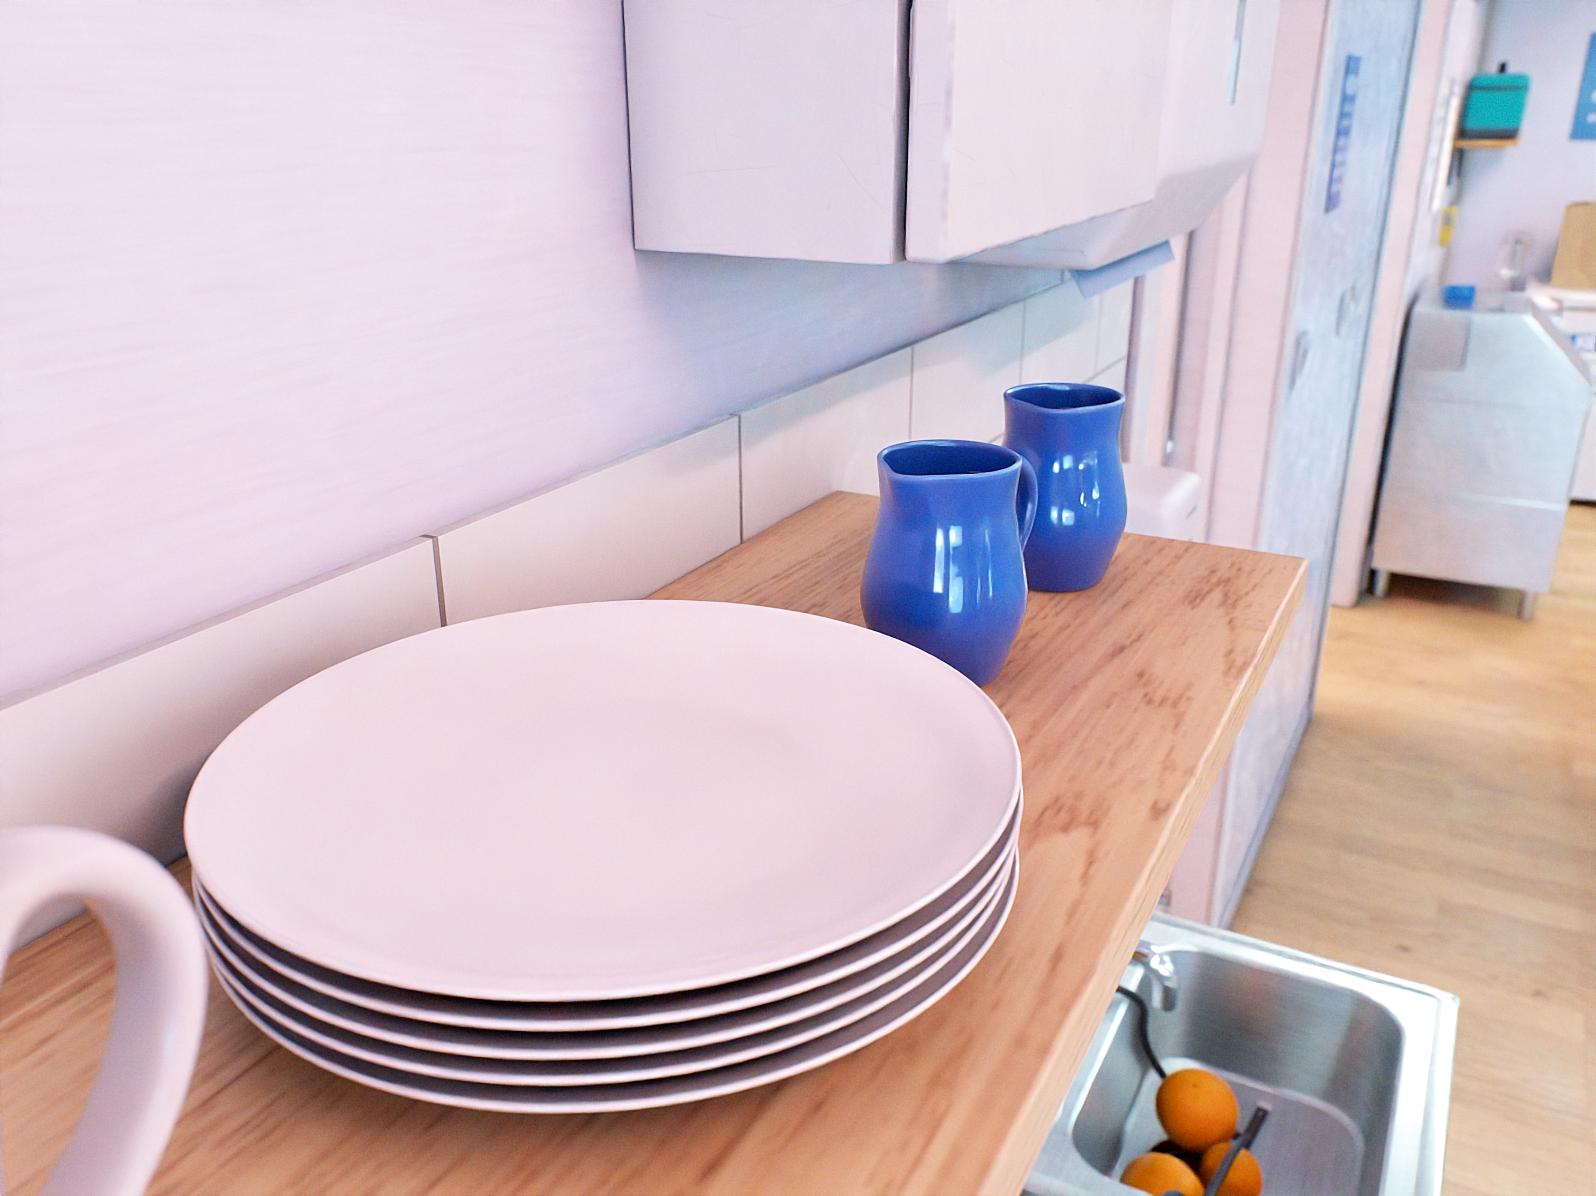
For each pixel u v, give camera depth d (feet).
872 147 1.509
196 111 1.125
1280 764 10.642
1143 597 1.817
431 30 1.342
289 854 0.987
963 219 1.545
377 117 1.298
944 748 1.132
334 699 1.201
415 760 1.155
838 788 1.111
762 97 1.553
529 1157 0.866
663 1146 0.874
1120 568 1.927
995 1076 0.936
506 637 1.335
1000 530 1.467
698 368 1.893
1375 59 8.315
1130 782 1.331
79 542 1.095
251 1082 0.933
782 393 2.125
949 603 1.458
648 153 1.648
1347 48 7.149
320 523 1.317
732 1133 0.885
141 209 1.095
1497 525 14.117
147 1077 0.644
